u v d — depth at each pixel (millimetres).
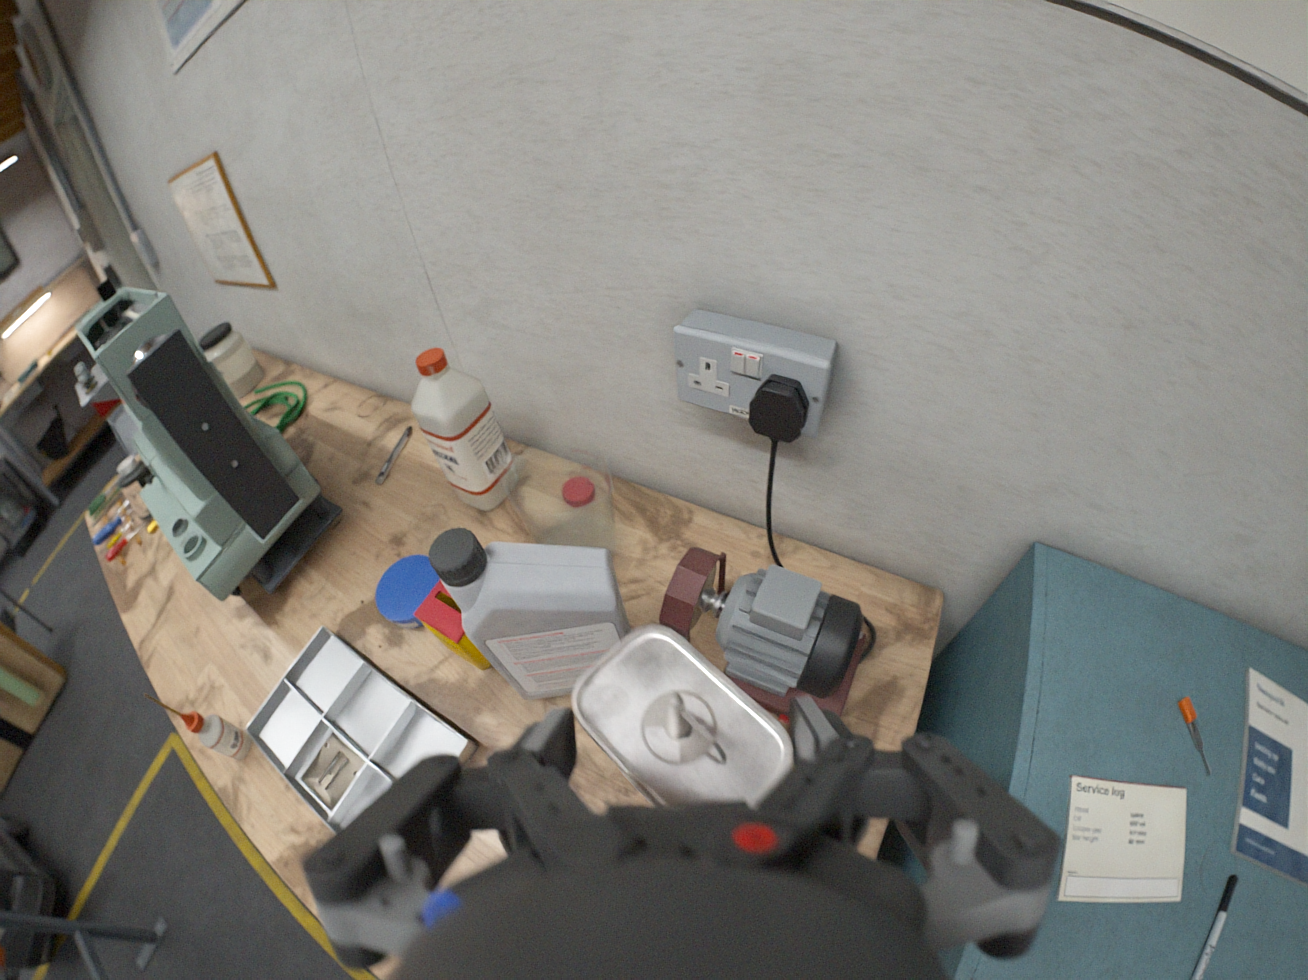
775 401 419
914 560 575
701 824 89
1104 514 391
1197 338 243
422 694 545
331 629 605
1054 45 180
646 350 544
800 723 143
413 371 820
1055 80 196
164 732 1253
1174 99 154
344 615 619
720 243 411
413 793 97
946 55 223
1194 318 236
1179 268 223
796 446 541
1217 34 105
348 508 747
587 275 503
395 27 350
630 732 161
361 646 588
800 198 349
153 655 571
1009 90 219
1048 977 205
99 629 1533
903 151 286
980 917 57
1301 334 176
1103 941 208
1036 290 303
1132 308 265
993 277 316
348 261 675
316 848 70
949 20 205
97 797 1022
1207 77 129
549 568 391
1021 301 315
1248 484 272
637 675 174
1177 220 204
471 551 354
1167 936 187
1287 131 111
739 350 429
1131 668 352
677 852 80
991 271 313
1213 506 308
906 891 60
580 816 80
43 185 1546
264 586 602
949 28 209
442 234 549
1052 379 341
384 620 612
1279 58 87
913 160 287
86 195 1239
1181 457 307
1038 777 313
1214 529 319
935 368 395
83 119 741
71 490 2287
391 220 567
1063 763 315
